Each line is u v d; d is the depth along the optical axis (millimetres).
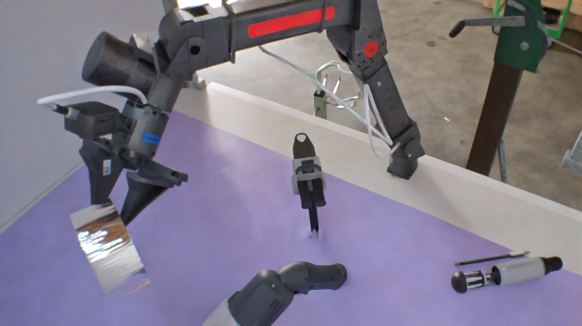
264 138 974
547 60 2760
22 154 787
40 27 727
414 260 722
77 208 825
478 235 757
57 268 716
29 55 728
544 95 2442
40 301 665
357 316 649
